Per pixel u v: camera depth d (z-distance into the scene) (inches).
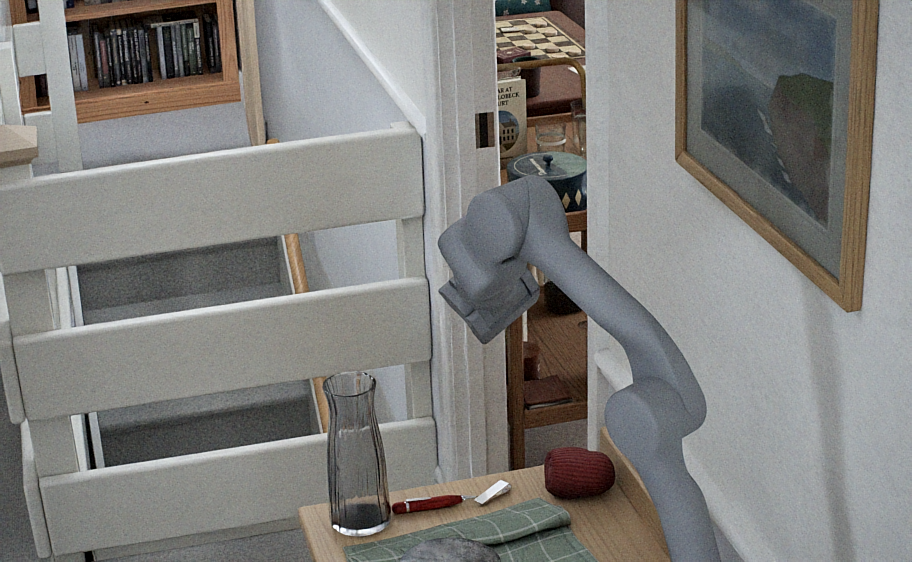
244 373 128.63
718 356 70.86
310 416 212.80
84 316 216.21
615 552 77.62
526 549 78.12
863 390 57.16
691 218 71.64
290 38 188.53
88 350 124.12
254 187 122.34
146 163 119.61
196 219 122.12
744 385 68.35
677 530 55.82
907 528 55.04
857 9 51.64
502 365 127.32
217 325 126.26
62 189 118.18
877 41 52.15
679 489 55.38
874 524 57.63
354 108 152.44
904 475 54.80
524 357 137.53
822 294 59.47
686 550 55.89
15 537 137.14
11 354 122.54
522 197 57.20
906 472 54.62
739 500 70.71
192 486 131.62
